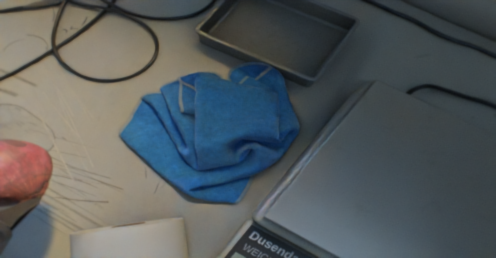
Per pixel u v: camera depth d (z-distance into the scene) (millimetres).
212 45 451
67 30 464
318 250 331
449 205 336
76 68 448
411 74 460
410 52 470
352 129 357
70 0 472
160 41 464
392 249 322
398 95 371
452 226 330
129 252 291
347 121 360
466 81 460
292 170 360
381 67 462
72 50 455
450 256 322
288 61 457
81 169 408
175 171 398
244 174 397
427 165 348
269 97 414
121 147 418
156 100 423
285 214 329
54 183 402
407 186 341
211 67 454
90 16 472
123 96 438
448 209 335
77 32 457
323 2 491
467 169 348
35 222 388
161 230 310
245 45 463
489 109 448
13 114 426
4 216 244
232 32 468
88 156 412
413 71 462
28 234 384
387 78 457
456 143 356
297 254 353
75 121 426
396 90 372
